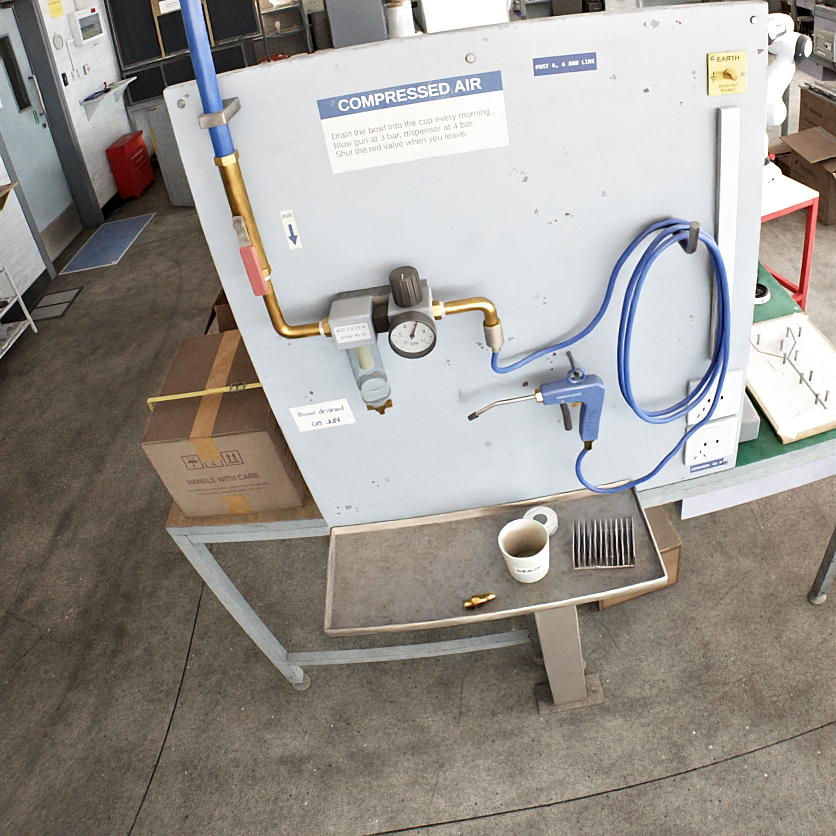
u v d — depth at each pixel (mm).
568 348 853
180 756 1296
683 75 709
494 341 758
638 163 749
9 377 2878
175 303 3500
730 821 1120
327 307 764
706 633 1597
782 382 1400
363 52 638
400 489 924
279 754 1308
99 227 4719
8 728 1377
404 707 1450
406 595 840
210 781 1247
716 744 1287
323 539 2005
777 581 1714
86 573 1798
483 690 1499
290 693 1472
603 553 882
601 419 923
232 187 619
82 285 3811
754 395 1376
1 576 1778
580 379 822
